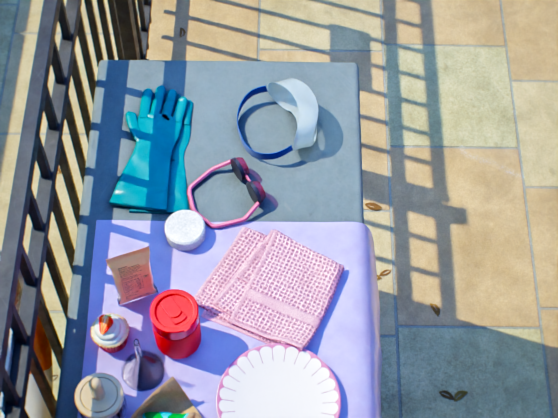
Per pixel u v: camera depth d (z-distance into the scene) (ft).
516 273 10.393
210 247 6.948
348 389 6.451
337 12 12.059
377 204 10.765
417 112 11.360
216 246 6.952
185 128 7.408
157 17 12.008
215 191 7.167
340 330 6.644
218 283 6.782
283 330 6.584
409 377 9.841
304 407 6.369
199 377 6.493
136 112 7.493
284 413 6.354
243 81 7.636
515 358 9.941
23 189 6.022
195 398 6.424
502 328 10.102
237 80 7.640
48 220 6.595
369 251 7.005
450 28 11.954
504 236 10.602
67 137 11.173
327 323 6.676
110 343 6.446
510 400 9.732
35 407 7.282
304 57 11.728
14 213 5.942
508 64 11.707
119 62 7.718
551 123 11.302
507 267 10.426
